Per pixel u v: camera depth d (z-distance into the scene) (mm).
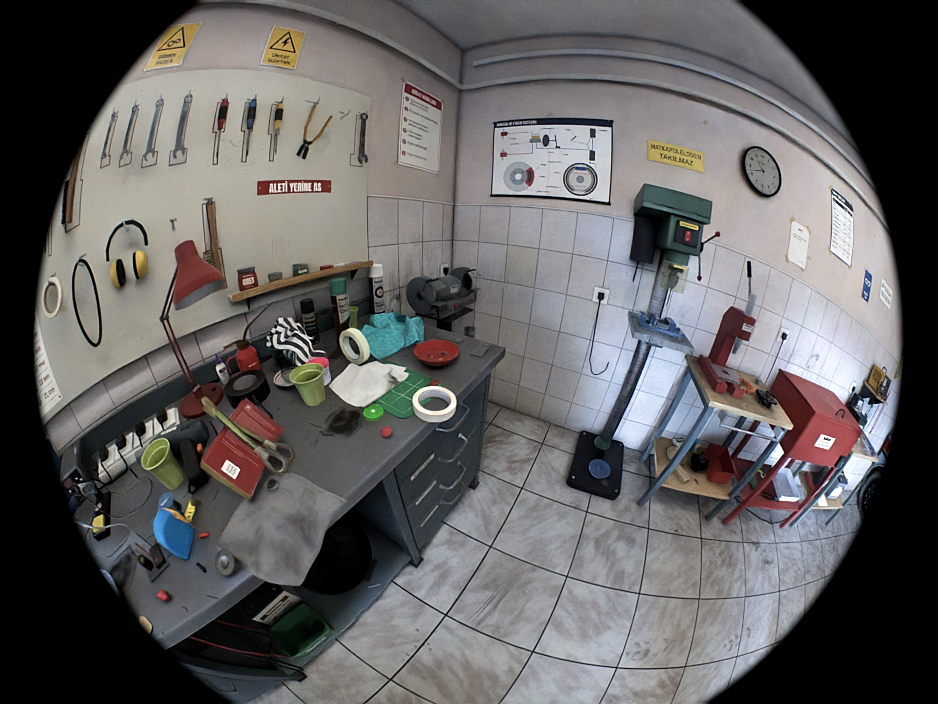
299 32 310
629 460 1400
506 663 425
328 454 439
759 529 584
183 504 214
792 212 472
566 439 1619
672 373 1206
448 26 738
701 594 454
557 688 275
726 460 921
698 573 573
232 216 503
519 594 727
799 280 564
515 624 595
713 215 808
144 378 339
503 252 1504
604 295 1282
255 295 656
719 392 772
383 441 493
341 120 677
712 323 993
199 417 427
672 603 491
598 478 1249
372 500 695
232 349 637
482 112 1189
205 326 515
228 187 452
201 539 181
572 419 1668
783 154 357
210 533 201
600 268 1249
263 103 401
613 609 577
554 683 302
